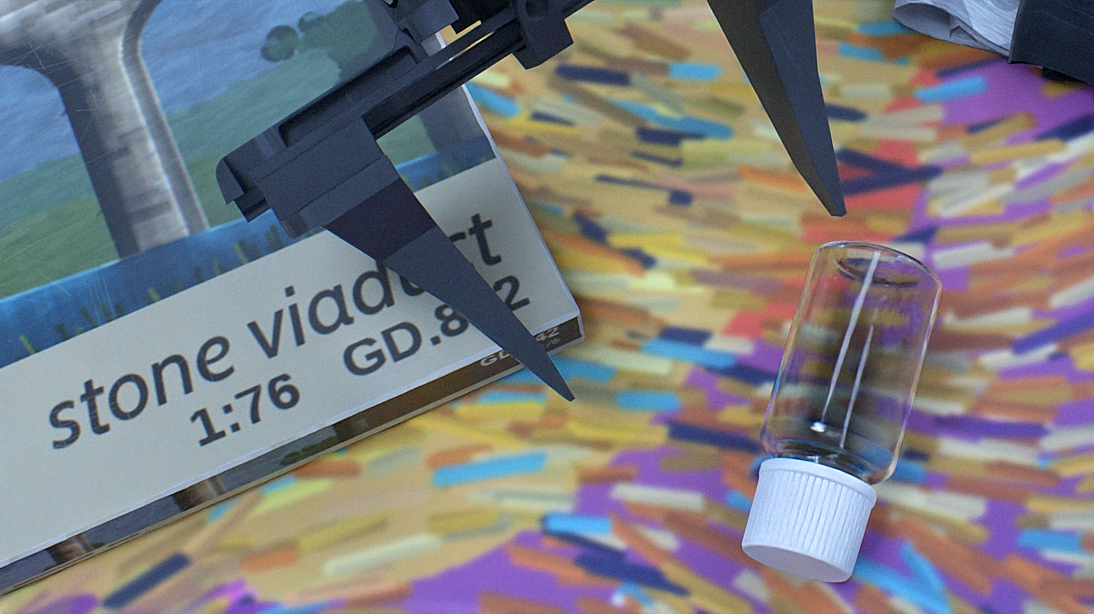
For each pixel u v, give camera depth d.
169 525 0.553
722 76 0.636
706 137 0.624
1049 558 0.554
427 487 0.561
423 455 0.566
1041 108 0.632
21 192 0.588
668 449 0.569
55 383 0.555
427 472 0.564
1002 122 0.629
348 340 0.565
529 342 0.522
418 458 0.566
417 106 0.524
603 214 0.609
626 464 0.567
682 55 0.639
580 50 0.640
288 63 0.614
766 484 0.539
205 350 0.562
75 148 0.596
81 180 0.590
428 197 0.590
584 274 0.598
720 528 0.557
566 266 0.599
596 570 0.550
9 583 0.535
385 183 0.495
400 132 0.602
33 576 0.539
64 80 0.609
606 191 0.613
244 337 0.565
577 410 0.575
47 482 0.540
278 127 0.514
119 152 0.596
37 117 0.602
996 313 0.594
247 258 0.578
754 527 0.534
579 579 0.548
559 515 0.558
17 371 0.557
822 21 0.647
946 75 0.637
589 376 0.581
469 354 0.564
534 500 0.560
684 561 0.552
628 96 0.631
